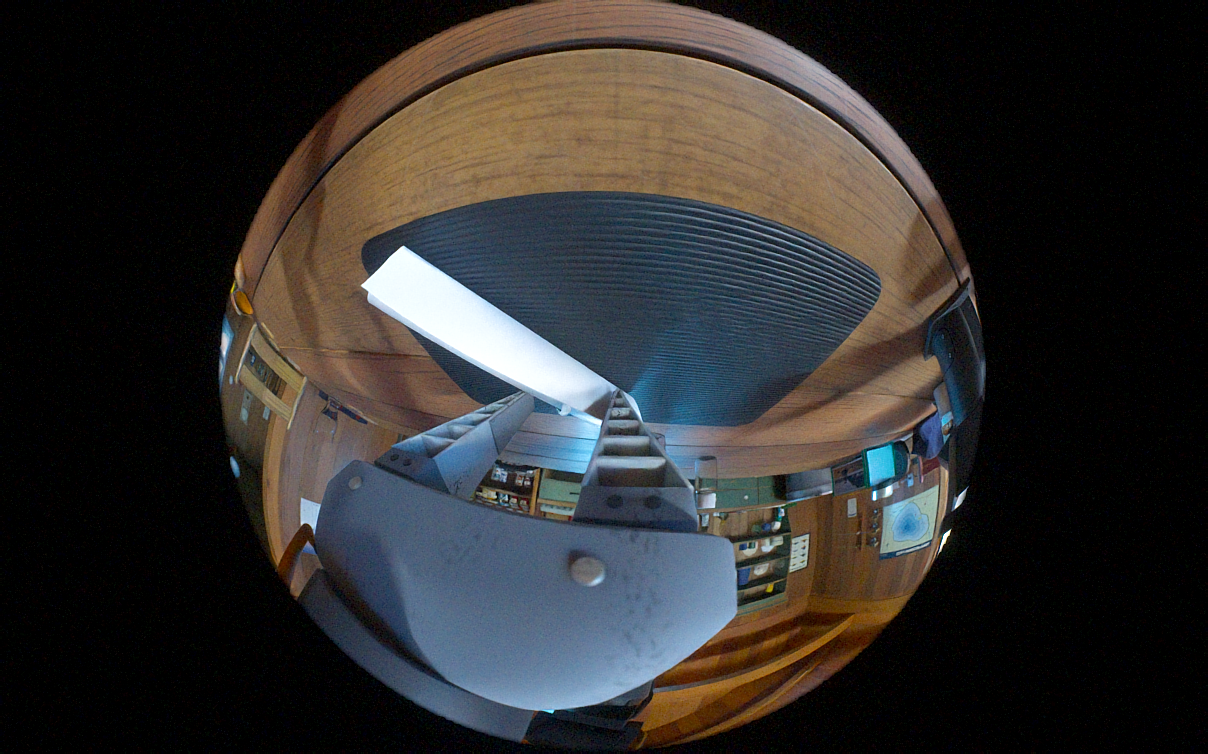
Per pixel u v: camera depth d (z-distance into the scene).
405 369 0.212
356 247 0.081
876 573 0.584
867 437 0.300
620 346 0.146
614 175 0.066
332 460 0.895
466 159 0.057
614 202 0.073
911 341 0.085
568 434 0.324
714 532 2.071
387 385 0.266
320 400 0.846
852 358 0.124
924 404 0.161
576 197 0.072
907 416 0.207
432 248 0.089
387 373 0.229
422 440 0.093
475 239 0.087
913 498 0.596
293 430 0.578
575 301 0.118
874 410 0.193
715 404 0.201
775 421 0.233
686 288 0.103
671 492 0.060
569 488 1.908
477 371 0.191
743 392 0.178
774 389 0.169
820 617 0.921
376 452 1.368
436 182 0.063
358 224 0.069
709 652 1.235
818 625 0.840
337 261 0.086
